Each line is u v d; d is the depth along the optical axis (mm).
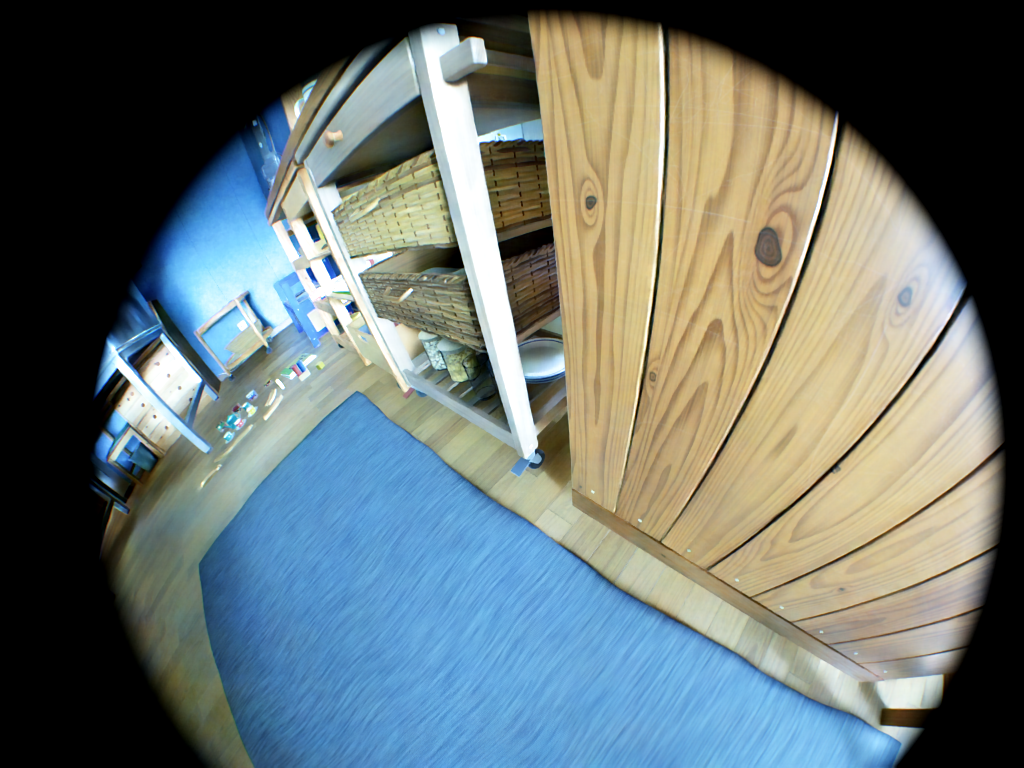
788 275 118
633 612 477
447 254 663
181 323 1104
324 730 353
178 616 468
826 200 72
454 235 275
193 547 642
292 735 332
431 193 231
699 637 431
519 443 576
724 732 322
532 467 668
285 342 1681
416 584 548
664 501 389
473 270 295
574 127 118
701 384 226
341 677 428
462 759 344
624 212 156
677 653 422
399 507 661
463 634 484
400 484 698
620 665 427
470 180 213
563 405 640
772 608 372
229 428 1087
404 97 128
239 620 485
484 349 422
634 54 58
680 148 99
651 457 344
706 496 321
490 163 232
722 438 249
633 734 353
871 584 194
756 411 203
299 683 409
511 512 622
